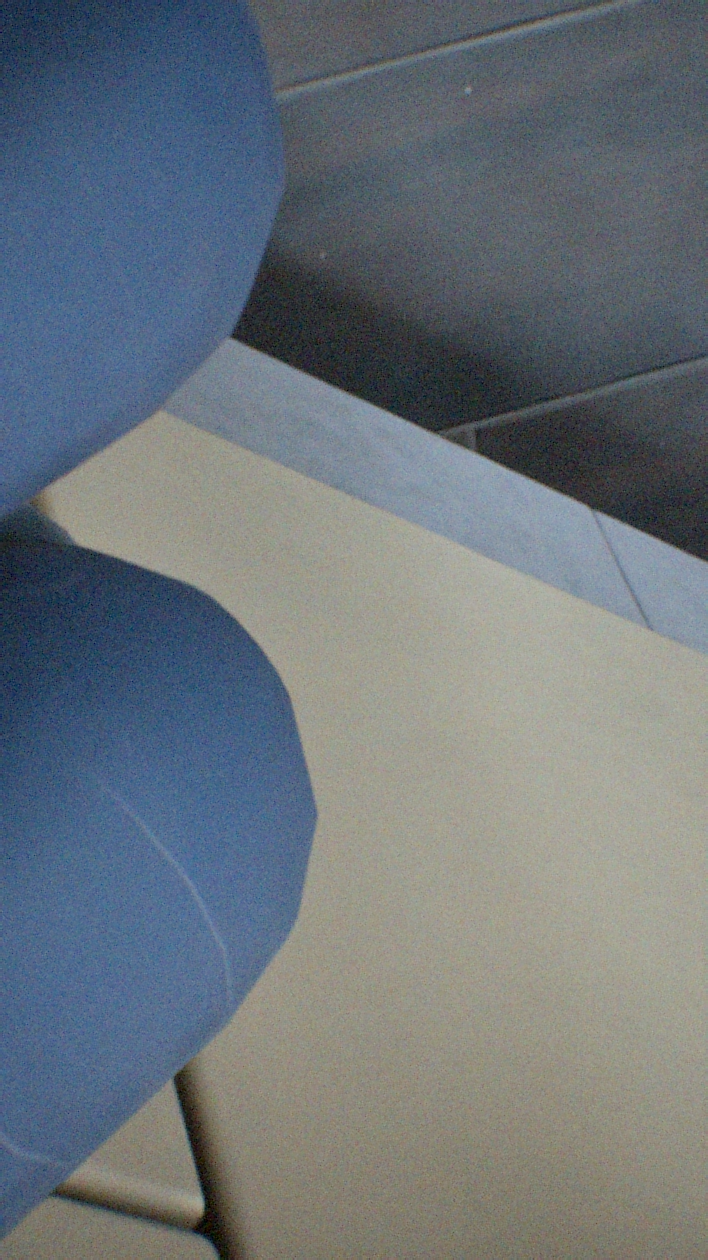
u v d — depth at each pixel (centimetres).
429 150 95.1
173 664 6.9
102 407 6.1
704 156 97.9
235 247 6.2
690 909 76.0
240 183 6.1
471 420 102.6
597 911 72.8
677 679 87.0
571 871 73.5
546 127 95.7
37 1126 6.7
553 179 97.0
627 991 70.6
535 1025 66.7
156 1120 55.4
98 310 5.9
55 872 6.6
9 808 6.6
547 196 97.4
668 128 96.8
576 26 93.5
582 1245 61.1
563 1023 67.6
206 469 78.0
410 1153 59.8
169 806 6.8
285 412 85.6
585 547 92.0
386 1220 57.5
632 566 93.3
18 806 6.6
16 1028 6.6
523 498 91.9
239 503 77.7
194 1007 7.0
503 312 100.0
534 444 104.0
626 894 74.4
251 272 6.3
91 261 5.9
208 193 6.1
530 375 102.0
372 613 77.6
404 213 96.5
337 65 92.3
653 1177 64.9
